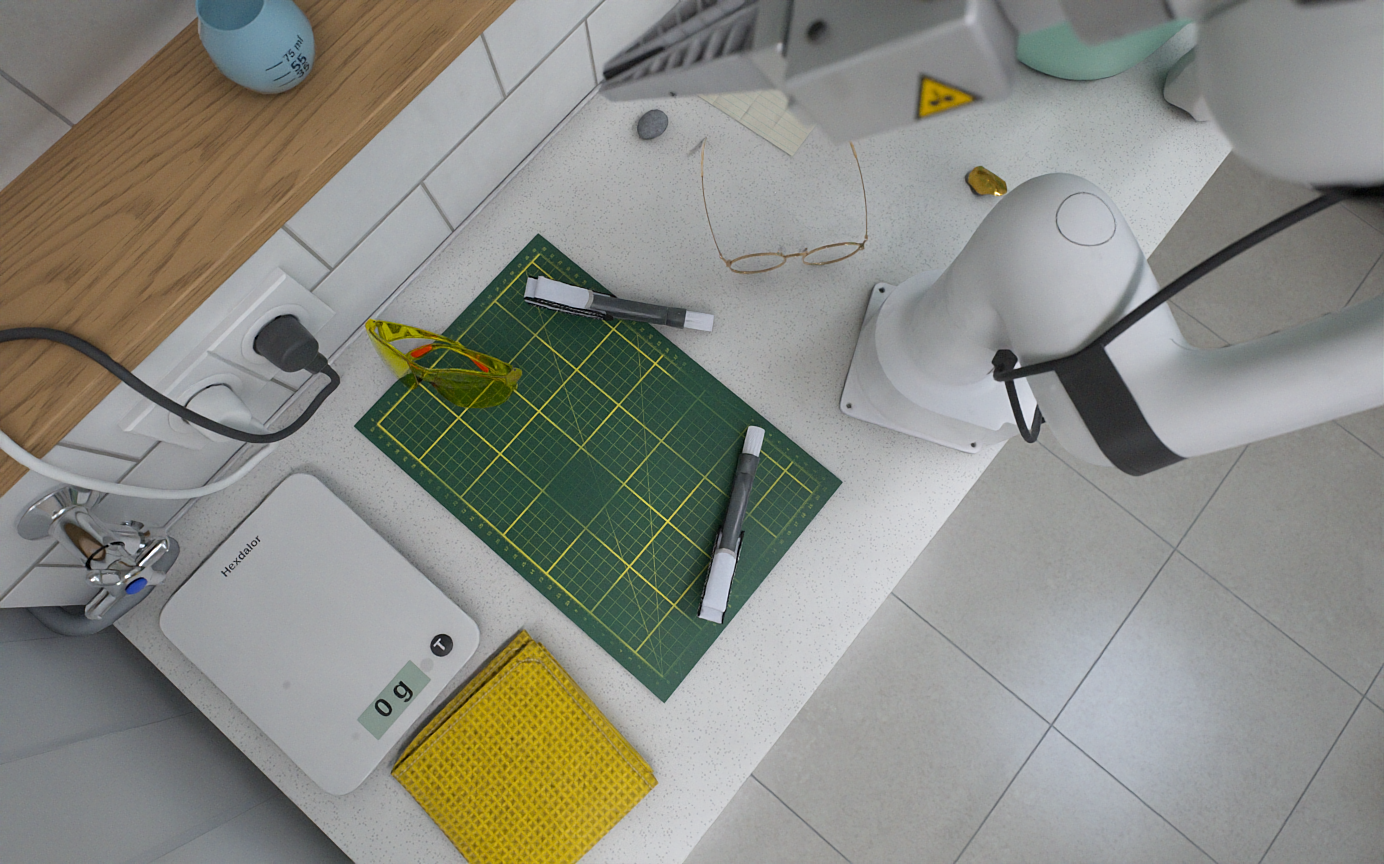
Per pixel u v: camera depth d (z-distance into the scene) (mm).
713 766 611
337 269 597
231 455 649
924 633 1508
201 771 629
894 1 197
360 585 618
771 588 639
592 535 643
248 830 611
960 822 1440
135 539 548
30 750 520
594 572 637
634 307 664
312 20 513
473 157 643
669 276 693
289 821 657
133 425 518
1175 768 1465
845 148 721
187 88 502
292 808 675
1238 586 1535
